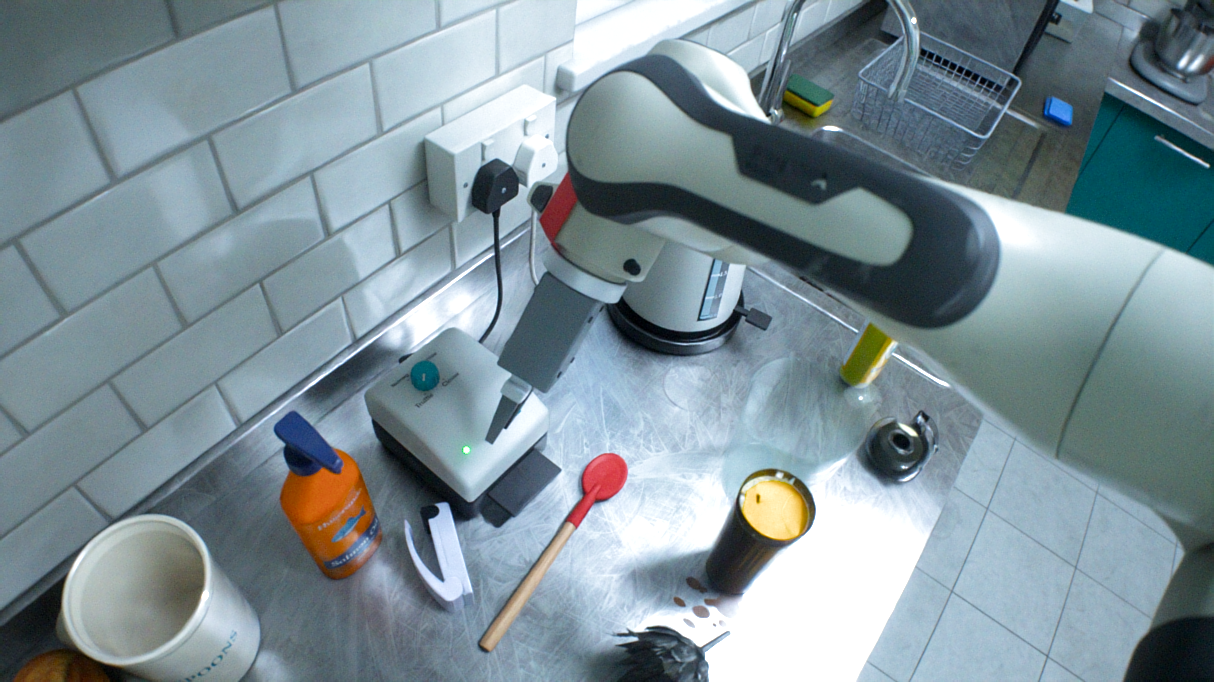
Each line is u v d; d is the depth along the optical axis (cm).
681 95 35.3
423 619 61.7
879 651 150.3
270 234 56.7
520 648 60.9
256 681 56.1
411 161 66.0
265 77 47.9
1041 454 190.8
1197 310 22.6
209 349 57.6
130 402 53.1
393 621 61.3
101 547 49.0
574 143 38.8
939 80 144.8
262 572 62.8
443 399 65.4
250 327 60.4
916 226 27.4
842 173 29.6
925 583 162.2
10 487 46.6
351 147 58.8
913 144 124.7
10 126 34.8
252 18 44.4
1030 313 26.2
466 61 64.3
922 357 30.4
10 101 34.1
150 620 56.8
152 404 55.2
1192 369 22.0
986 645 152.0
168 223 47.8
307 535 54.9
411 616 61.8
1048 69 158.4
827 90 133.3
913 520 72.7
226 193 50.9
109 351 49.0
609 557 67.5
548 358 54.5
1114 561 168.4
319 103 53.4
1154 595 161.9
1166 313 23.1
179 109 43.7
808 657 62.2
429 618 61.9
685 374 83.4
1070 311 25.4
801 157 30.8
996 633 154.1
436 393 65.8
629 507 71.3
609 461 73.7
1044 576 164.8
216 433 63.6
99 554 48.9
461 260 82.4
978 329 27.2
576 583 65.5
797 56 134.7
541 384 55.1
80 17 34.9
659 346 84.3
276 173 53.7
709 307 80.9
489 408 66.2
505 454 65.5
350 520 57.6
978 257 26.2
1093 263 25.5
